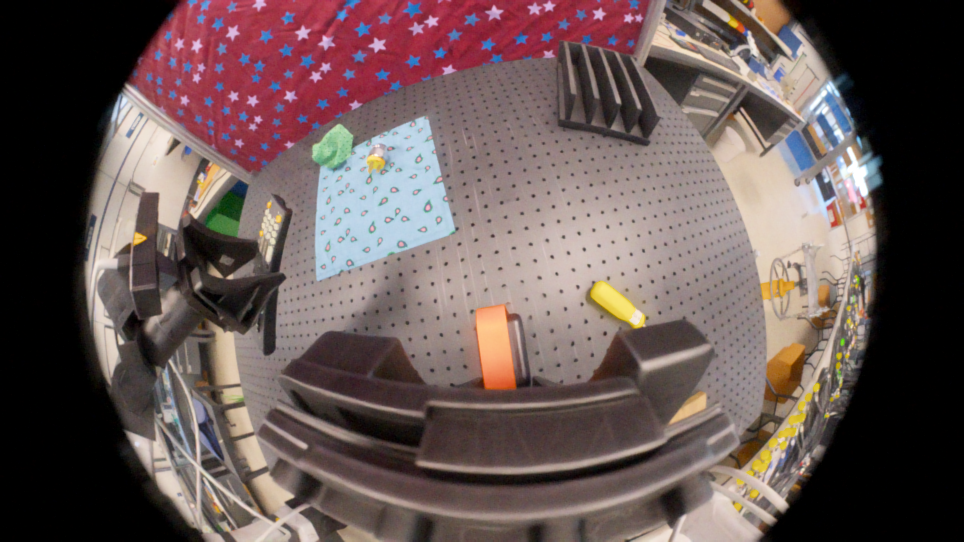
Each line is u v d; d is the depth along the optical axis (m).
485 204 0.350
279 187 0.457
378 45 0.325
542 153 0.360
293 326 0.351
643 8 0.223
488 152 0.373
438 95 0.433
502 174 0.359
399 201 0.373
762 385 0.173
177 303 0.070
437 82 0.448
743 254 0.258
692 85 0.567
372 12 0.239
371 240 0.364
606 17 0.285
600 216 0.321
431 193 0.367
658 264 0.291
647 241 0.301
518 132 0.377
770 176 1.000
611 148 0.346
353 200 0.391
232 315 0.125
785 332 0.671
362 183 0.397
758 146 1.093
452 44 0.373
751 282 0.241
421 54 0.382
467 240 0.341
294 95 0.350
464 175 0.368
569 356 0.283
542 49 0.407
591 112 0.313
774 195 0.956
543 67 0.422
